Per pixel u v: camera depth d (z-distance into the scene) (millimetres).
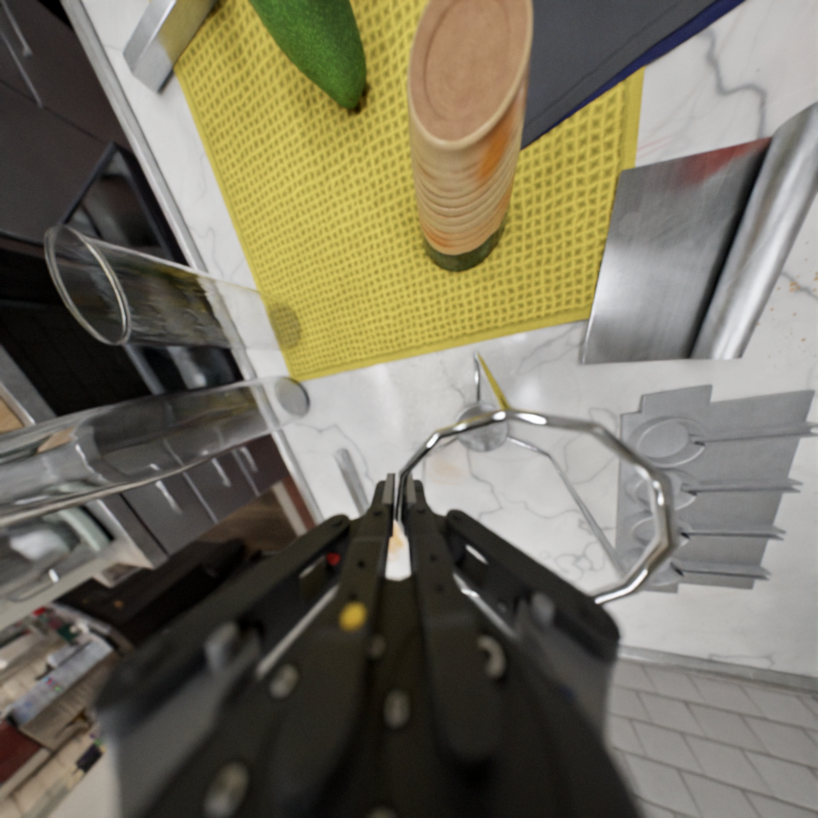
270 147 190
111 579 1224
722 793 568
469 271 180
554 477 227
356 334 229
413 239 184
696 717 680
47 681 1480
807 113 106
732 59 116
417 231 181
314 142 179
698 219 137
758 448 168
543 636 50
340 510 347
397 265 194
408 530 89
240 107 185
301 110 174
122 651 1742
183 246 241
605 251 152
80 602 2014
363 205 185
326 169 183
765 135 121
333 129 172
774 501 177
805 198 112
